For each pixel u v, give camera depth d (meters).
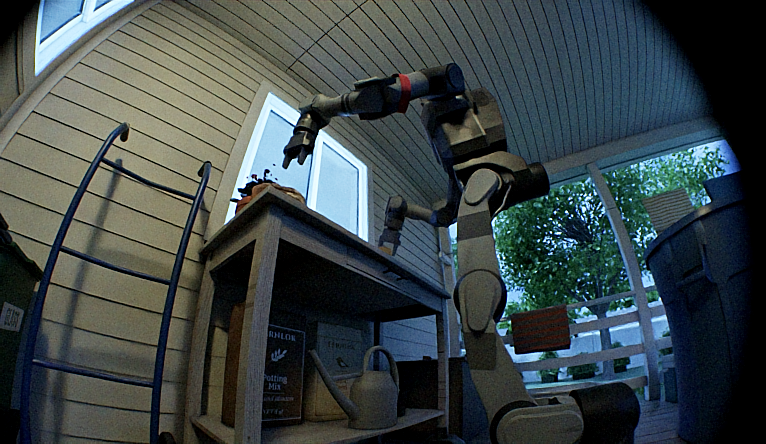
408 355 1.952
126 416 0.630
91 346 0.603
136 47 0.771
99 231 0.678
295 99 1.608
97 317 0.636
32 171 0.482
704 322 0.378
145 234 0.807
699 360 0.382
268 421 0.751
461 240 0.706
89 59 0.598
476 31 1.164
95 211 0.669
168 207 0.889
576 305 1.749
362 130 2.155
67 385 0.511
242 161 1.191
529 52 1.188
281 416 0.792
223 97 1.154
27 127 0.441
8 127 0.375
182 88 0.972
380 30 1.277
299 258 0.979
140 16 0.763
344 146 1.915
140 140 0.814
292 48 1.417
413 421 0.947
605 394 0.396
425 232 2.732
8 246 0.267
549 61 1.194
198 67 1.047
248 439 0.471
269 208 0.646
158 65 0.874
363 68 1.574
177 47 0.953
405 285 1.090
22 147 0.438
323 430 0.775
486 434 1.415
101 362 0.615
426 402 1.470
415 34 1.276
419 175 2.670
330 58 1.502
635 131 1.395
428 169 2.567
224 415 0.721
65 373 0.517
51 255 0.410
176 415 0.760
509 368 0.543
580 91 1.315
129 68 0.759
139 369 0.706
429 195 2.977
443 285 2.810
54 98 0.511
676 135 1.054
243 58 1.302
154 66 0.856
